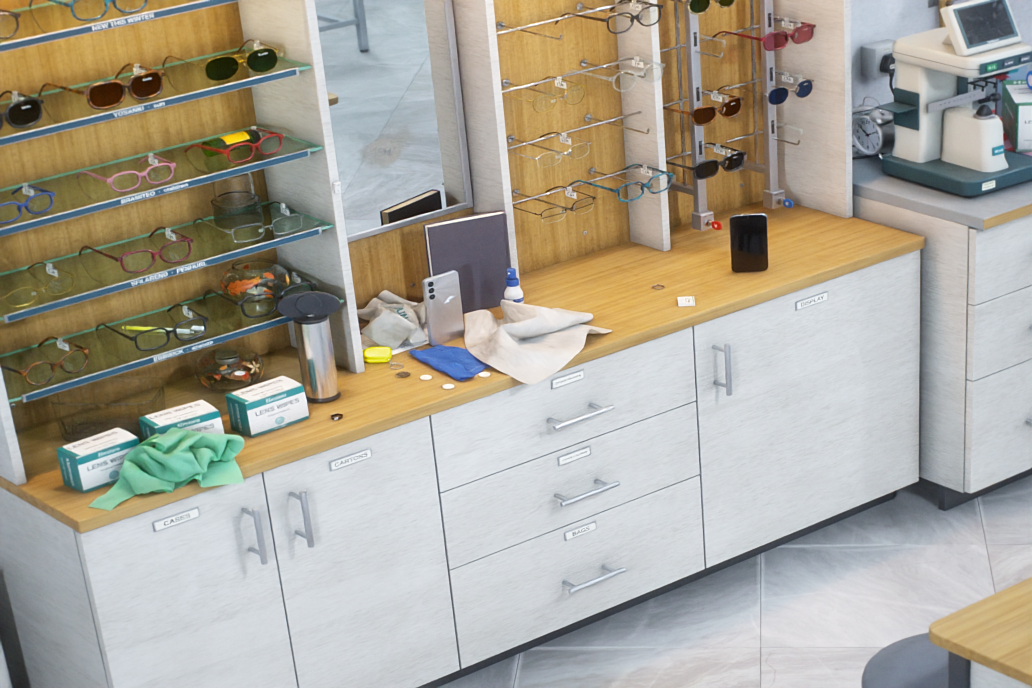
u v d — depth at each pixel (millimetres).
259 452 4097
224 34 4182
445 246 4561
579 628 4853
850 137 4948
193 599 4110
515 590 4591
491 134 4534
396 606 4413
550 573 4632
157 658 4112
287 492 4145
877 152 5142
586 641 4805
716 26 4894
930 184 4964
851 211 5039
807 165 5062
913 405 5121
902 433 5136
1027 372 5119
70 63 4020
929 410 5151
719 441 4783
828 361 4892
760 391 4800
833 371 4915
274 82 4191
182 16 4116
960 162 4974
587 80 4737
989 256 4884
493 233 4590
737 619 4855
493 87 4467
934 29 4983
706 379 4688
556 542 4609
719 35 4909
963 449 5121
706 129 4991
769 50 4790
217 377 4303
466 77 4519
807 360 4851
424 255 4657
